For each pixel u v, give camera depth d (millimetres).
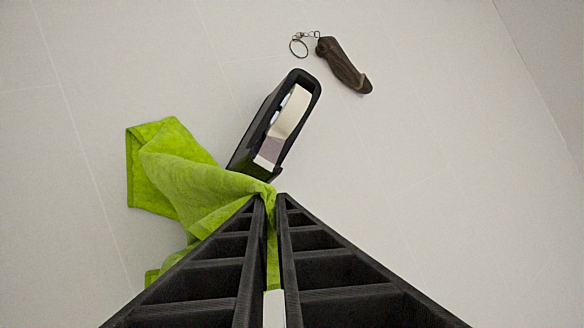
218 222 115
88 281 234
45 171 241
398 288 52
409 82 476
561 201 585
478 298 415
